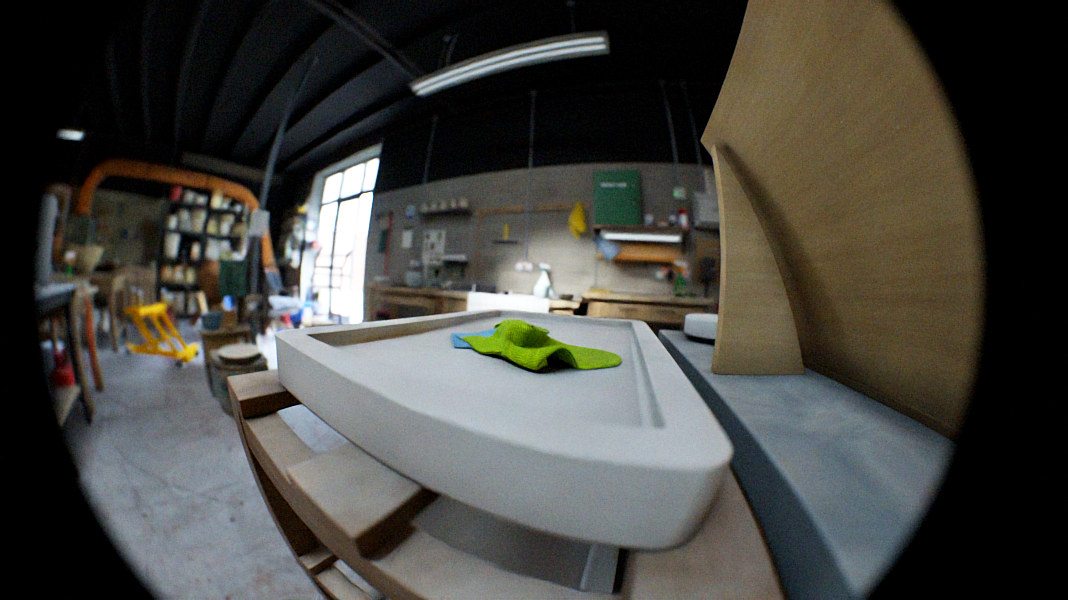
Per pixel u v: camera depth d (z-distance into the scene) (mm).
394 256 2958
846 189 85
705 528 74
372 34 1508
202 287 1917
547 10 1371
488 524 278
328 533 86
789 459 73
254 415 154
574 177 2163
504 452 97
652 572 58
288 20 1016
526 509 92
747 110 157
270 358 2032
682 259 1810
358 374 144
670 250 1850
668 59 1630
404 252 2893
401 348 282
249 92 1689
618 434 98
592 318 555
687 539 66
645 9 1164
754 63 110
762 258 214
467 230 2564
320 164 3972
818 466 56
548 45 1282
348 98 2397
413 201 2872
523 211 2340
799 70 73
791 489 54
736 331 226
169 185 1853
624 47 1525
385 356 245
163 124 1232
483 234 2492
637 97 1922
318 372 154
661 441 88
